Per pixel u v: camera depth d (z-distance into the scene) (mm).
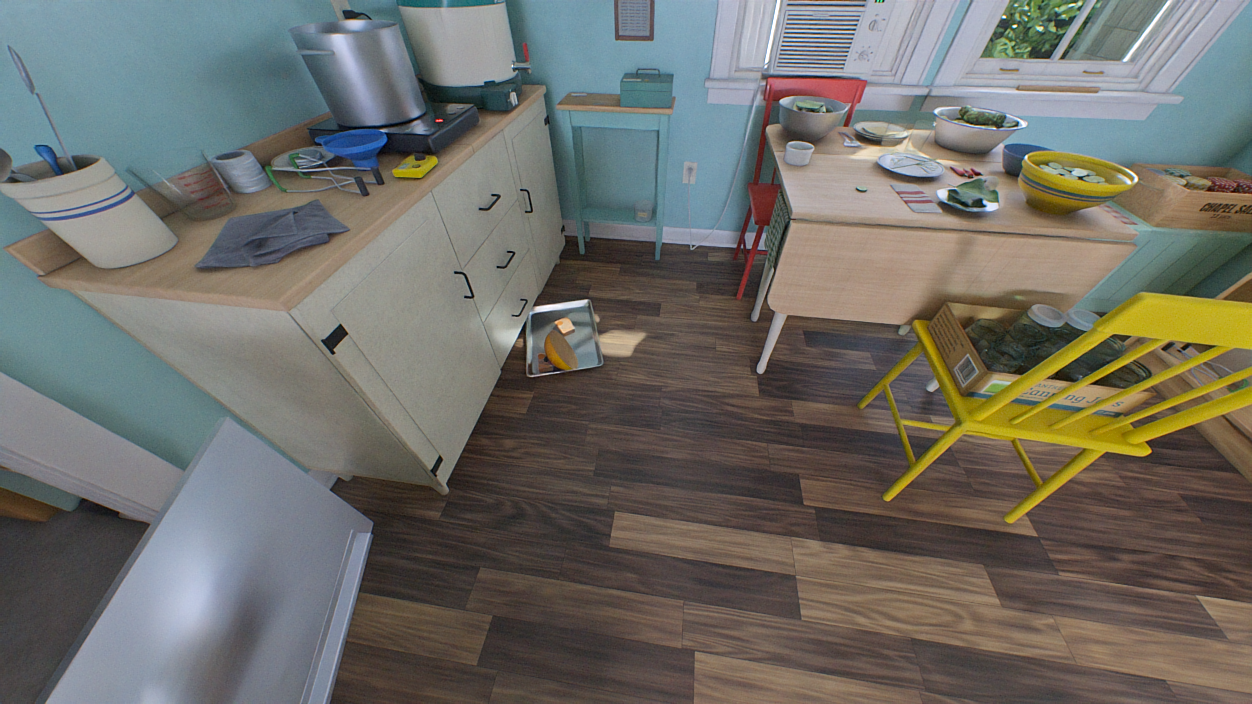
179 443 879
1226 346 627
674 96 1779
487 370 1352
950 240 1026
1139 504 1234
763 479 1292
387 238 835
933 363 1073
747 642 987
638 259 2216
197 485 470
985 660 962
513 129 1372
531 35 1720
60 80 665
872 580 1084
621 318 1859
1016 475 1302
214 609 468
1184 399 750
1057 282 1068
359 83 959
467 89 1283
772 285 1206
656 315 1875
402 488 1270
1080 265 1025
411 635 997
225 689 468
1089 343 683
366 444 1004
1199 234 1558
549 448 1372
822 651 974
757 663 958
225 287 636
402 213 860
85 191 607
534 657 966
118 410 776
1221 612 1032
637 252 2268
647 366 1644
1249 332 598
